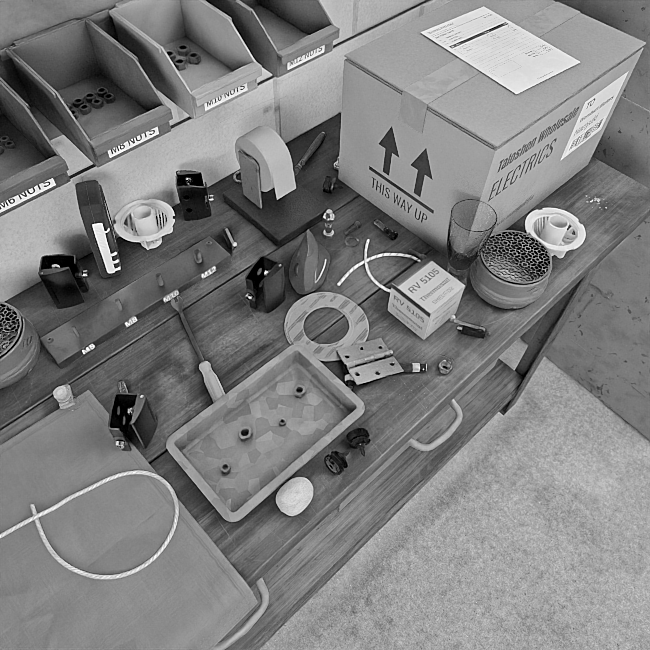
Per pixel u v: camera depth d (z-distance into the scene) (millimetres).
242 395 829
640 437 1754
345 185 1115
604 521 1608
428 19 987
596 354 1711
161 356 890
